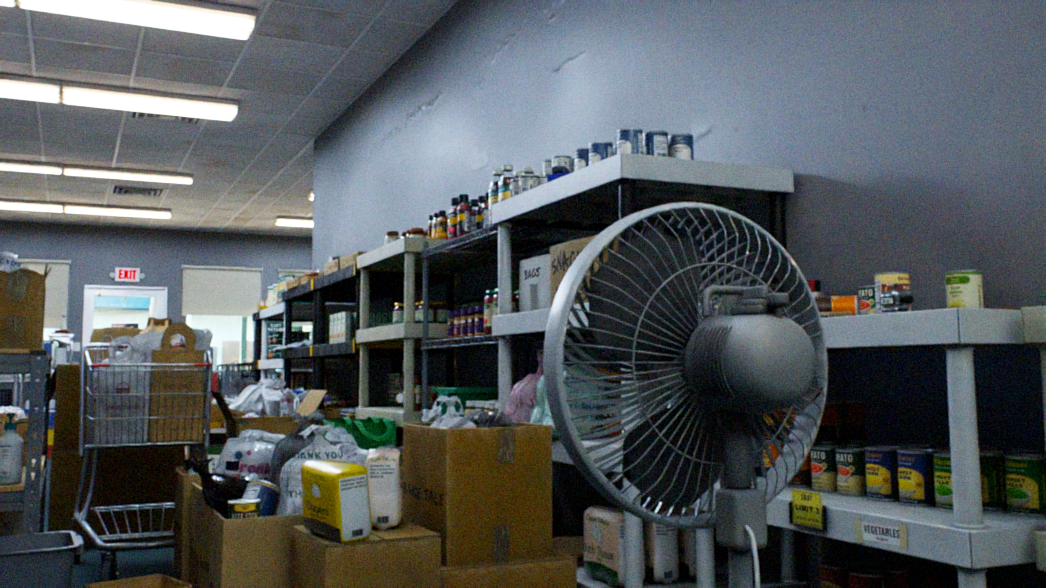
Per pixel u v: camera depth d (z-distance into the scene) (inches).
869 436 101.75
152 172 396.23
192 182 403.14
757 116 120.14
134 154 367.52
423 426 108.99
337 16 226.87
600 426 117.85
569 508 161.39
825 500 83.78
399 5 220.39
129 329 244.07
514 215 127.48
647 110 143.38
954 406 69.82
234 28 223.81
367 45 246.91
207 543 121.18
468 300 193.39
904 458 80.91
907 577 86.43
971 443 69.16
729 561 48.02
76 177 409.38
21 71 268.16
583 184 110.39
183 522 135.52
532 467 106.88
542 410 116.65
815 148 110.55
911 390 96.93
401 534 98.90
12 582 96.24
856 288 104.07
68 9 212.58
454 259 187.31
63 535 108.21
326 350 218.68
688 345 48.73
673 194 117.30
